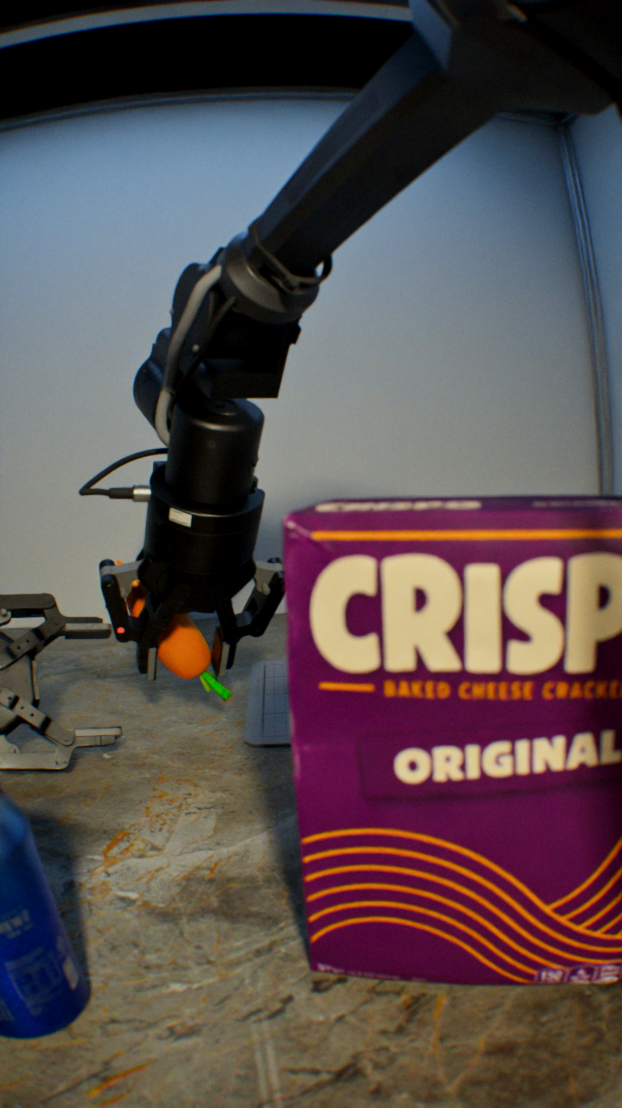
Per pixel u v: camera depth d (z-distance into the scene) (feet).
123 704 1.981
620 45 0.426
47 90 4.493
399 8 1.992
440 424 3.115
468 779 0.697
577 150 2.923
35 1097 0.477
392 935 0.734
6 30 1.765
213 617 3.090
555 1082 0.504
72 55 4.457
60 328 2.818
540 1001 0.673
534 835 0.672
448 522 0.663
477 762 0.694
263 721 1.812
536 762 0.673
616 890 0.643
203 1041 0.644
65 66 4.471
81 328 2.833
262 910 0.970
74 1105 0.480
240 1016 0.702
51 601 1.563
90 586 2.993
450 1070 0.568
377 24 4.767
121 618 1.428
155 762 1.569
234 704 1.976
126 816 1.289
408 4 1.979
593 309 3.079
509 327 3.099
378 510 0.711
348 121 0.718
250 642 2.660
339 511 0.725
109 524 2.970
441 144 0.715
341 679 0.725
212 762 1.572
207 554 1.299
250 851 1.163
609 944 0.649
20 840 0.627
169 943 0.869
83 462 2.917
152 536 1.323
